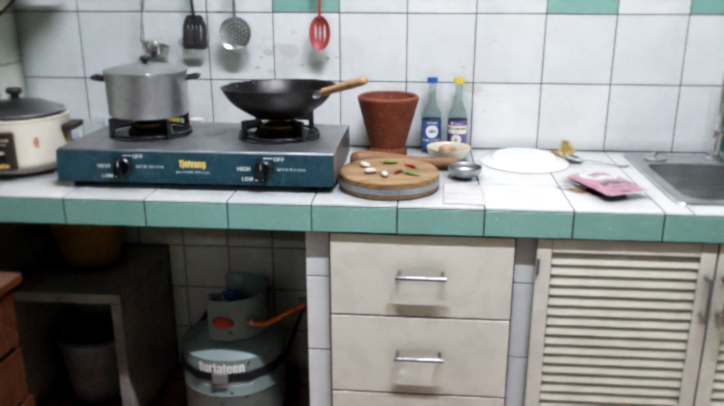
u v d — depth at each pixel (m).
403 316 1.722
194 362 1.958
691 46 2.022
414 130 2.161
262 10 2.090
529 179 1.834
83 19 2.141
